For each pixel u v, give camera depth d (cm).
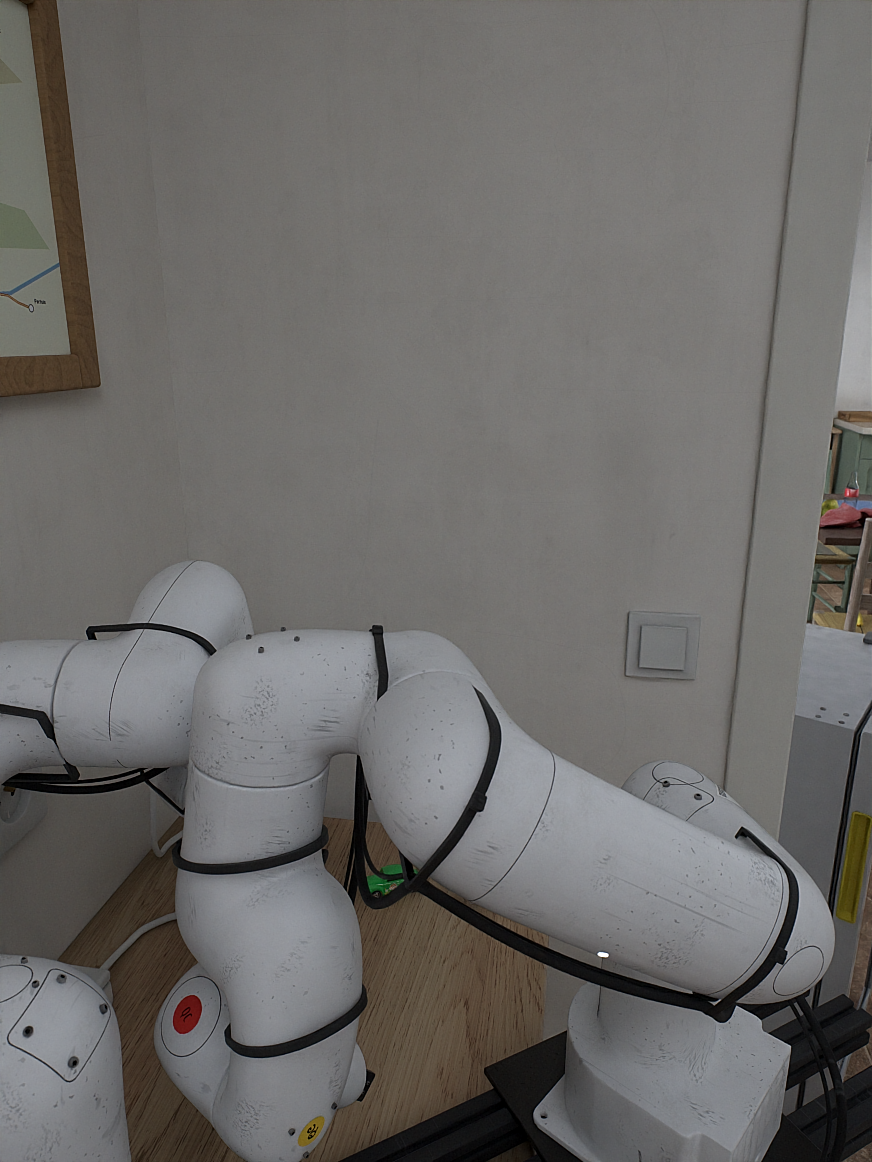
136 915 86.8
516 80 82.7
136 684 48.0
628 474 91.5
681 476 90.5
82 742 48.2
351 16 83.8
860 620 290.5
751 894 39.3
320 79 86.0
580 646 98.2
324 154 88.0
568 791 36.1
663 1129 51.6
